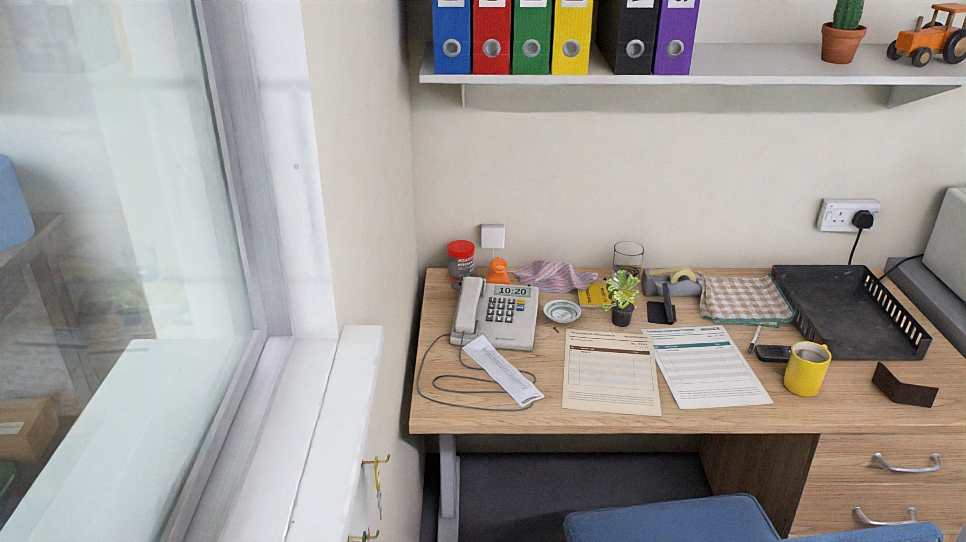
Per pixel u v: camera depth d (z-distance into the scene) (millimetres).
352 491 671
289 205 781
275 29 689
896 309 1826
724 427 1529
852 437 1572
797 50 1720
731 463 2107
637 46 1521
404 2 1683
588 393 1609
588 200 1992
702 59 1645
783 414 1554
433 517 2223
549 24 1477
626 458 2440
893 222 2033
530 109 1862
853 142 1913
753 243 2063
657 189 1977
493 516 2227
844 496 1663
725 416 1548
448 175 1952
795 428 1532
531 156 1927
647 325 1838
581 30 1484
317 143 752
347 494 663
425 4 1732
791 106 1863
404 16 1683
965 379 1659
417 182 1962
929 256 2008
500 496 2295
